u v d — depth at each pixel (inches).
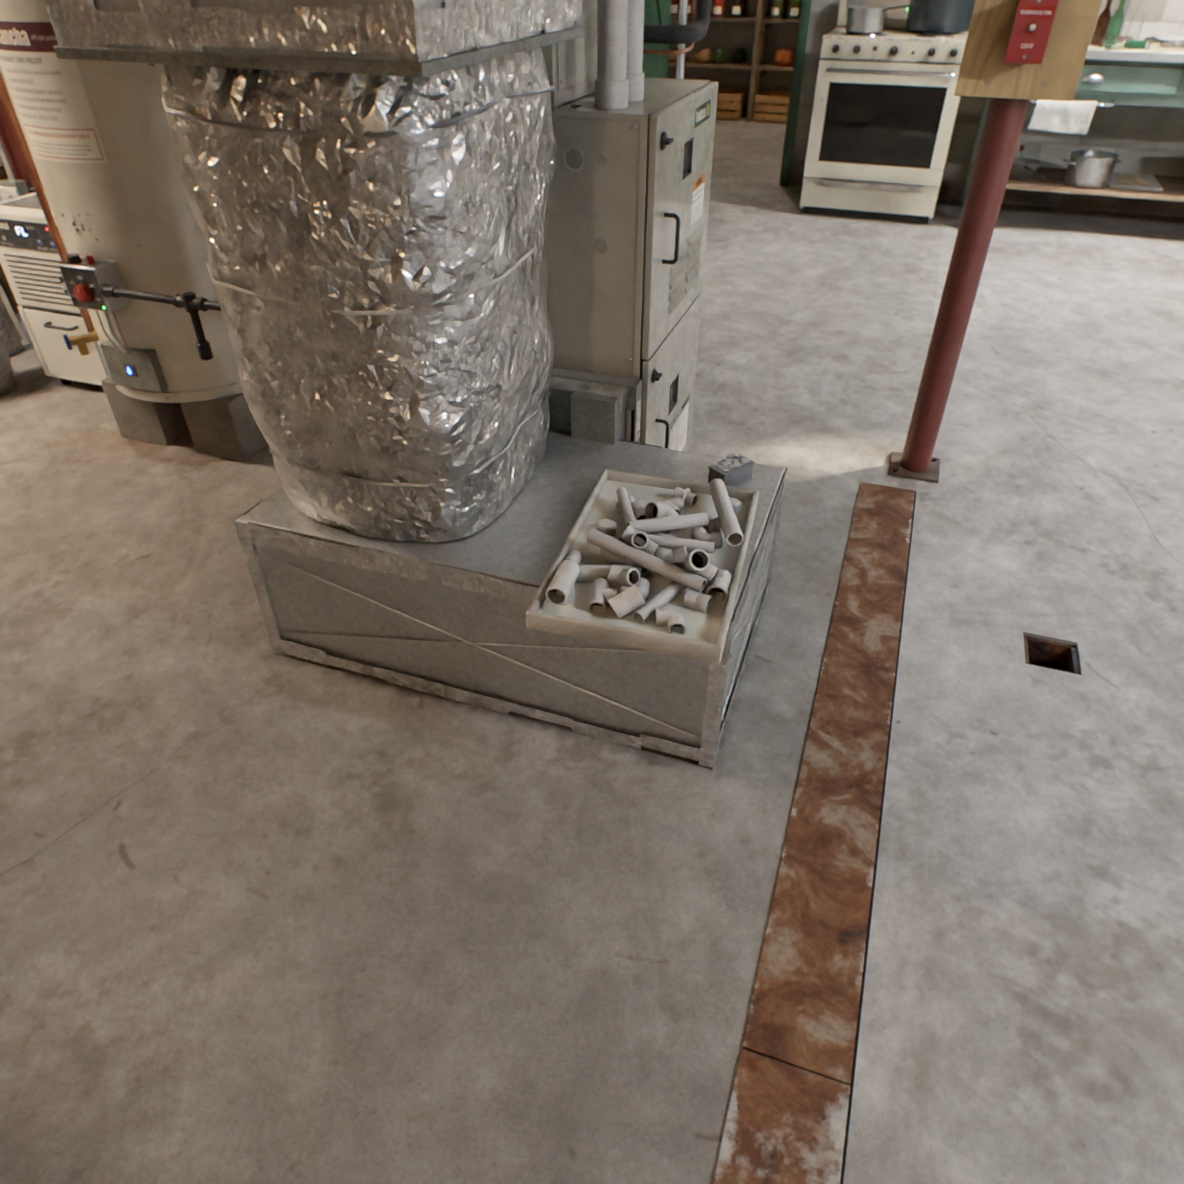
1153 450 108.73
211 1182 44.82
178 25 45.75
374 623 70.95
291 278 54.03
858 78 180.51
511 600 63.69
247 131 49.23
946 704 72.76
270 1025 51.28
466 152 50.73
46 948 55.15
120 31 47.02
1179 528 94.42
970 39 77.07
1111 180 187.21
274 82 47.45
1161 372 128.16
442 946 55.30
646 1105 47.80
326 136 48.00
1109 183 185.08
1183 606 83.44
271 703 72.75
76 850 61.05
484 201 53.65
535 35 54.09
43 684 74.55
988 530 94.05
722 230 189.48
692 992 52.91
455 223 51.99
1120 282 161.41
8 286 144.92
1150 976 53.76
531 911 57.29
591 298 76.85
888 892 58.46
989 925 56.52
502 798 64.78
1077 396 121.44
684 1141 46.38
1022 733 70.13
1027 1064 49.56
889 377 126.58
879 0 190.63
